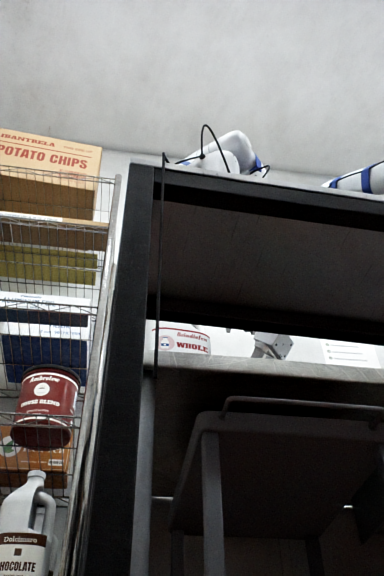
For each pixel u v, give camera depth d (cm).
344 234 95.7
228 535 152.7
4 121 275.5
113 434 53.2
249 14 242.2
